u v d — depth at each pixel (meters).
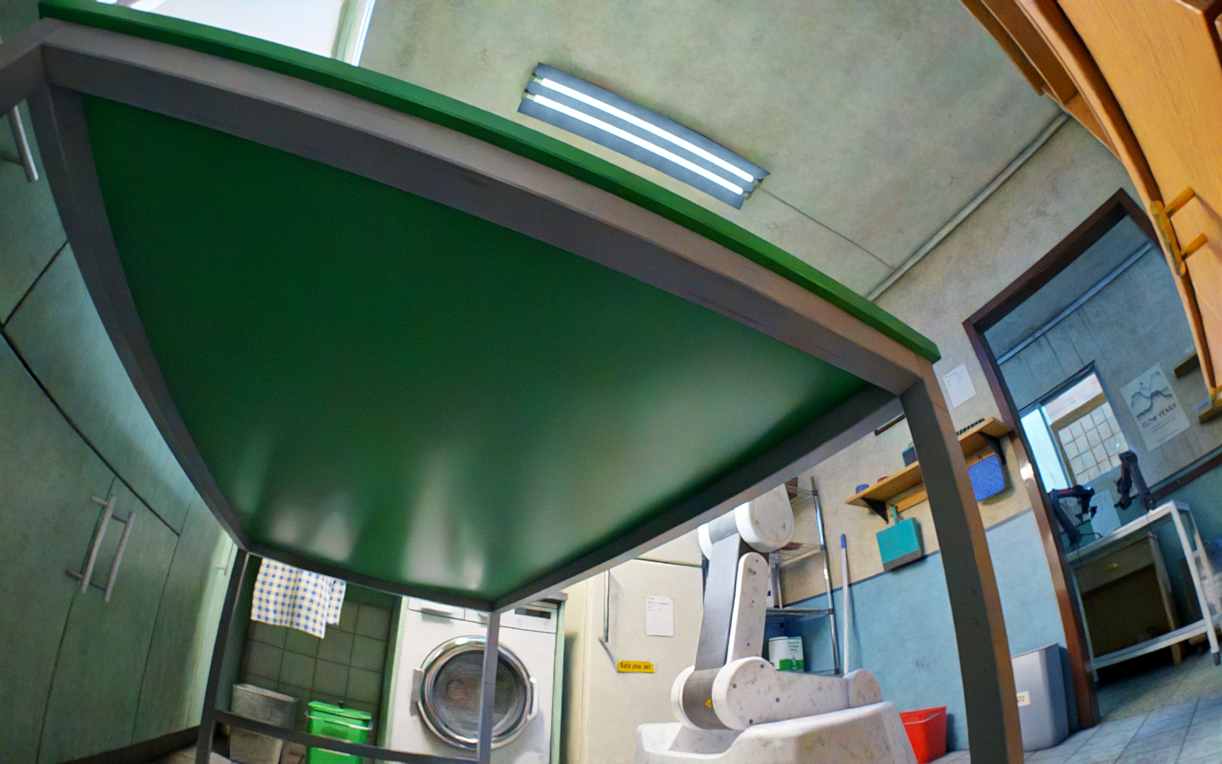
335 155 0.265
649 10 1.809
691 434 0.588
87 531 0.506
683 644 1.925
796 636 2.783
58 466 0.426
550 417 0.563
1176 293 2.182
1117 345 2.601
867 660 2.257
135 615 0.669
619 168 0.336
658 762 0.836
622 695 1.695
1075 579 2.140
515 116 2.226
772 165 2.408
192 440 0.673
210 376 0.520
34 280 0.330
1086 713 1.141
